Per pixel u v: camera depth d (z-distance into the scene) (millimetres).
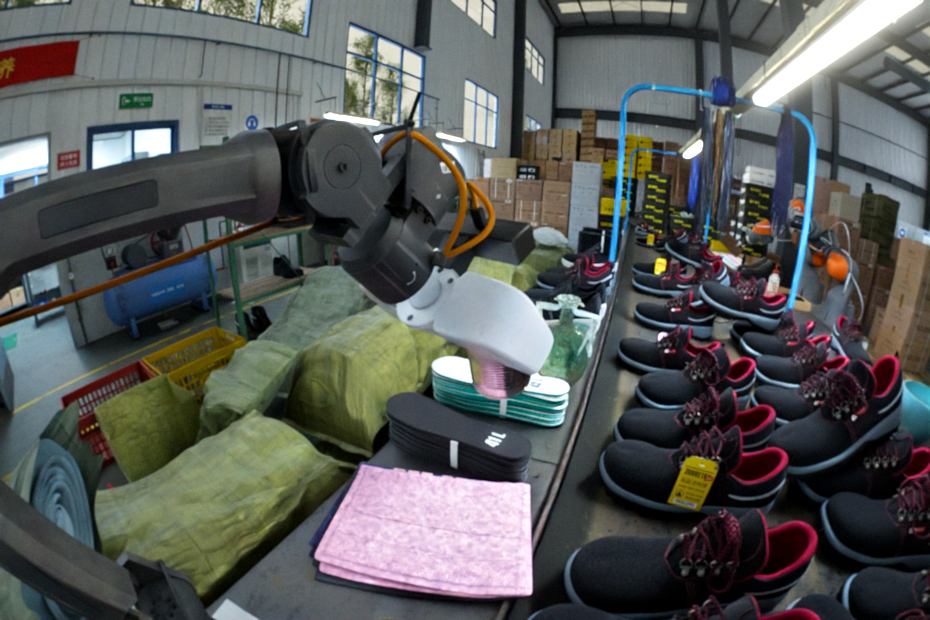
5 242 61
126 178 106
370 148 202
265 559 357
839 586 246
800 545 267
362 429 1125
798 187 4208
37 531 75
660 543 336
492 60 9337
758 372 783
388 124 6093
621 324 1190
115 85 1916
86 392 1251
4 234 59
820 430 393
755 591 247
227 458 694
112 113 2009
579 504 492
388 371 1230
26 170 2543
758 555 242
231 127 3380
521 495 484
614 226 1630
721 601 265
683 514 433
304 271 2646
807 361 698
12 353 1730
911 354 1857
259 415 879
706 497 413
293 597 316
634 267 1837
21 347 1882
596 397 773
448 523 434
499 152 11038
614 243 1654
